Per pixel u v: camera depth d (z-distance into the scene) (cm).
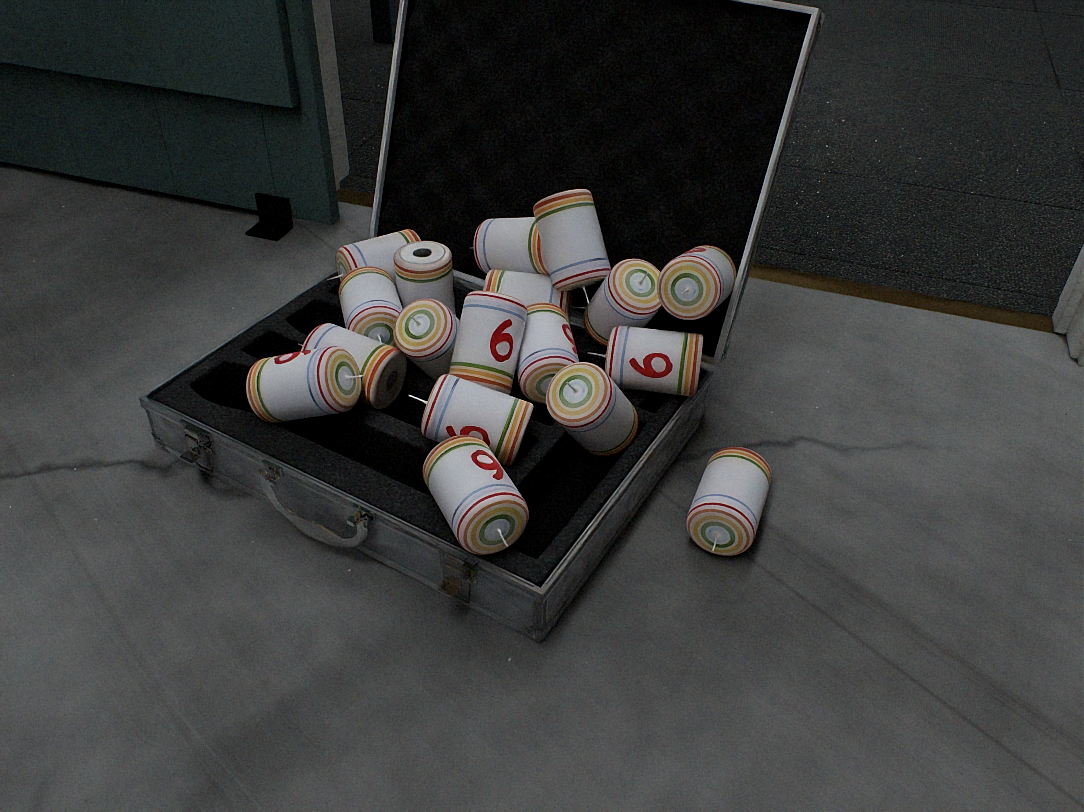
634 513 74.7
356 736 58.9
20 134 118.5
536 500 74.1
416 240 88.6
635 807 55.5
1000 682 62.9
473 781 56.6
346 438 77.3
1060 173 129.0
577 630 65.7
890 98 151.1
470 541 61.3
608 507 67.6
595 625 66.1
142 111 109.6
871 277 105.5
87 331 94.0
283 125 104.0
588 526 65.9
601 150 83.2
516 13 84.1
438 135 90.5
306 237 110.4
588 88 82.2
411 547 66.9
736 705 61.1
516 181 87.9
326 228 112.3
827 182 125.3
